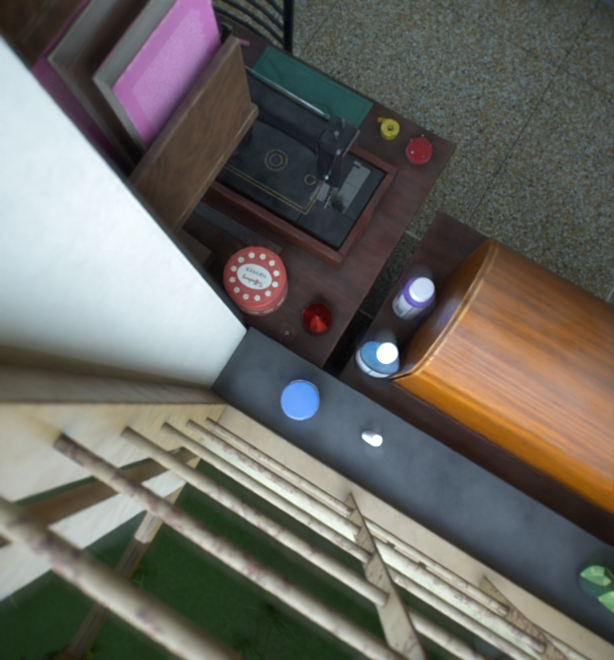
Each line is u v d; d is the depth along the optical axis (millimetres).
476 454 1032
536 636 663
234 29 1156
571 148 1926
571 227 1878
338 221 1008
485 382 730
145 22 437
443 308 846
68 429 335
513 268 733
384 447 938
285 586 314
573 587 901
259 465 669
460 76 1972
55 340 359
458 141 1930
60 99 472
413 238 1872
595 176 1909
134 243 385
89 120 522
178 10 446
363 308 1831
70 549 207
